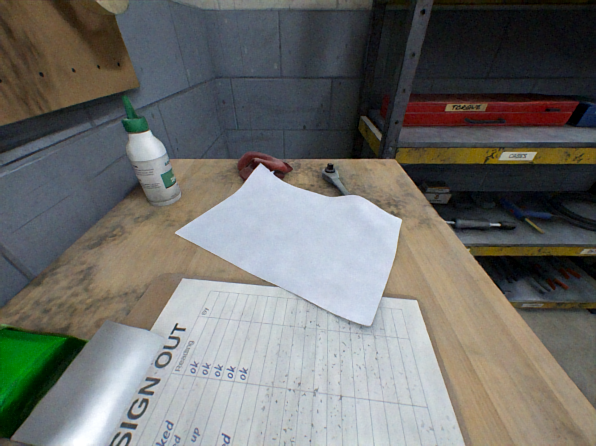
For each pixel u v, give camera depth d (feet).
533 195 3.866
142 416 0.576
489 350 0.711
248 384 0.630
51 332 0.757
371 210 1.200
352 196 1.291
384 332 0.741
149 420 0.570
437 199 3.602
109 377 0.604
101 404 0.564
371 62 2.793
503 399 0.614
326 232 1.147
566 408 0.599
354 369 0.658
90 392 0.575
